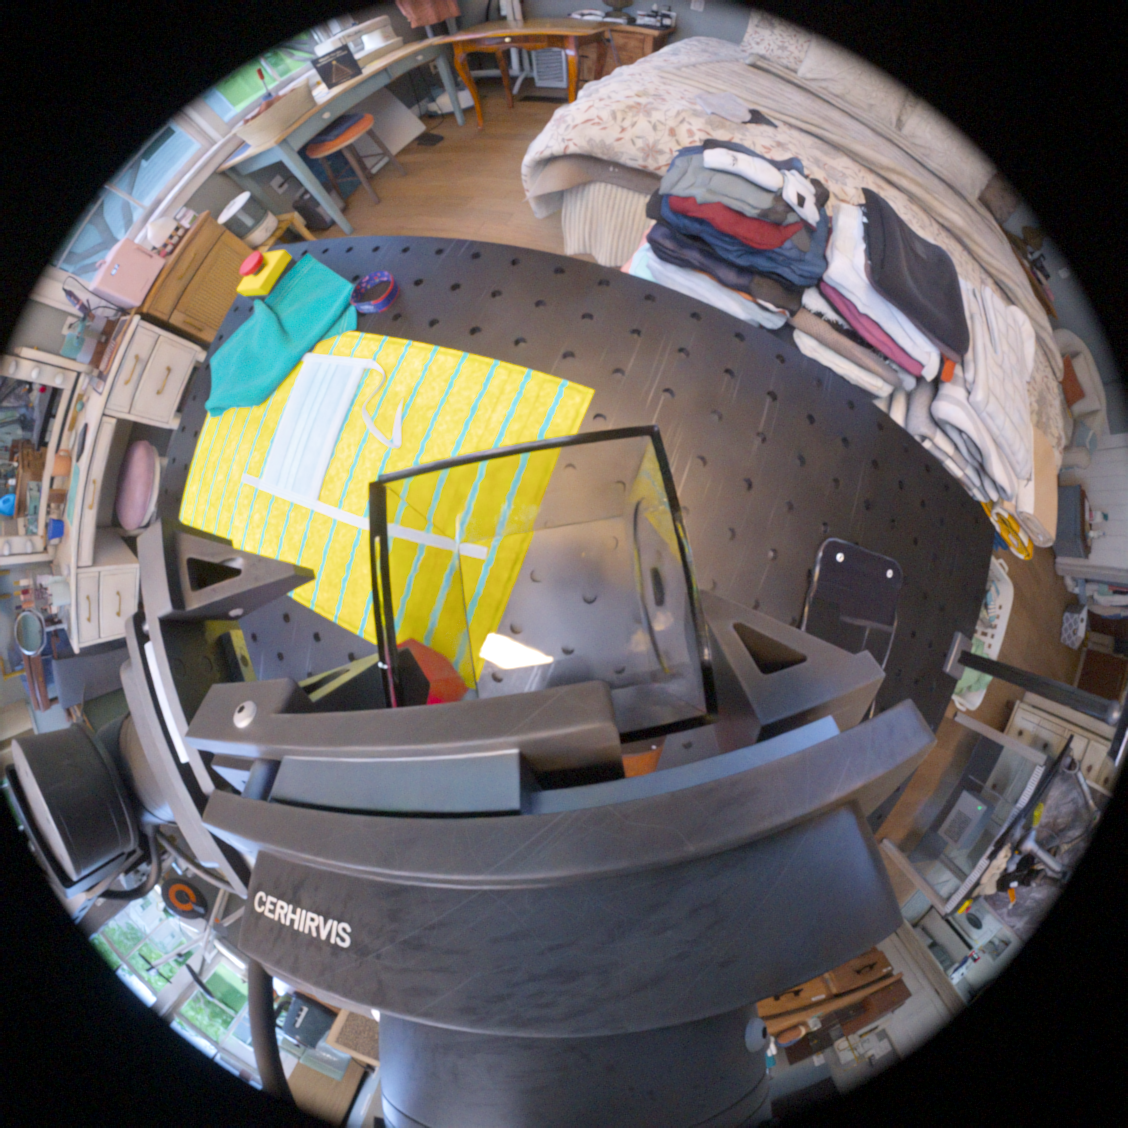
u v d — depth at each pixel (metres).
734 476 0.343
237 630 0.127
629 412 0.344
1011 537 0.464
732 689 0.075
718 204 0.329
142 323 0.464
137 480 0.761
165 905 0.623
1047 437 0.392
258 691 0.056
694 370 0.337
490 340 0.345
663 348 0.337
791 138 0.352
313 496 0.358
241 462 0.365
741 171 0.283
